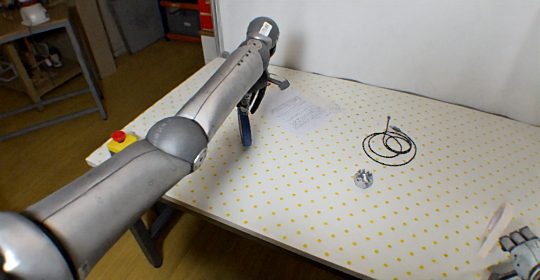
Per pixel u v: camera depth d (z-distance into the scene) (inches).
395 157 36.08
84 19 97.25
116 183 12.96
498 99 41.40
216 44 55.92
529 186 31.95
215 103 20.09
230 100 21.10
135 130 40.71
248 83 22.84
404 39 42.60
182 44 134.89
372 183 33.00
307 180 33.46
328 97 46.40
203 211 30.74
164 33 135.51
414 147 37.41
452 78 42.72
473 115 42.62
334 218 29.61
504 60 38.03
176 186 33.01
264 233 28.43
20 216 9.37
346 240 27.74
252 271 54.94
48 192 69.31
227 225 31.22
